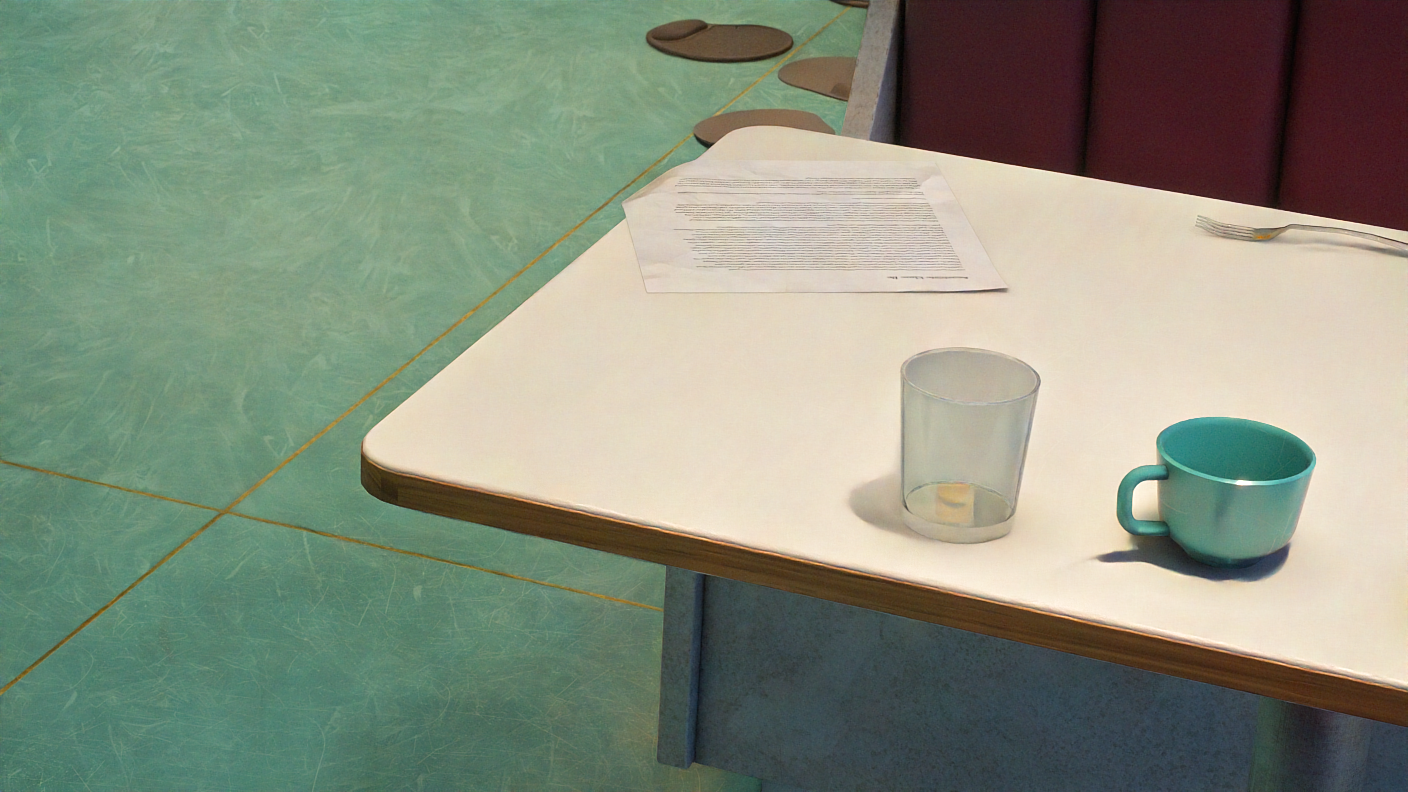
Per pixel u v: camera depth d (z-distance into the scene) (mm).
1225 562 1688
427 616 3147
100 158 4379
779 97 4787
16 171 4312
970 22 2850
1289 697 1611
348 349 3781
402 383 3692
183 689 2984
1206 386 1934
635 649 3103
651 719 2973
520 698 2999
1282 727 1976
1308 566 1704
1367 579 1693
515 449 1797
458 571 3243
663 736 2703
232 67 4795
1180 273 2116
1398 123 2741
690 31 5045
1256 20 2743
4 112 4544
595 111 4681
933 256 2121
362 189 4312
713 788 2860
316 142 4487
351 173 4371
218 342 3781
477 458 1783
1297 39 2751
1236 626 1633
